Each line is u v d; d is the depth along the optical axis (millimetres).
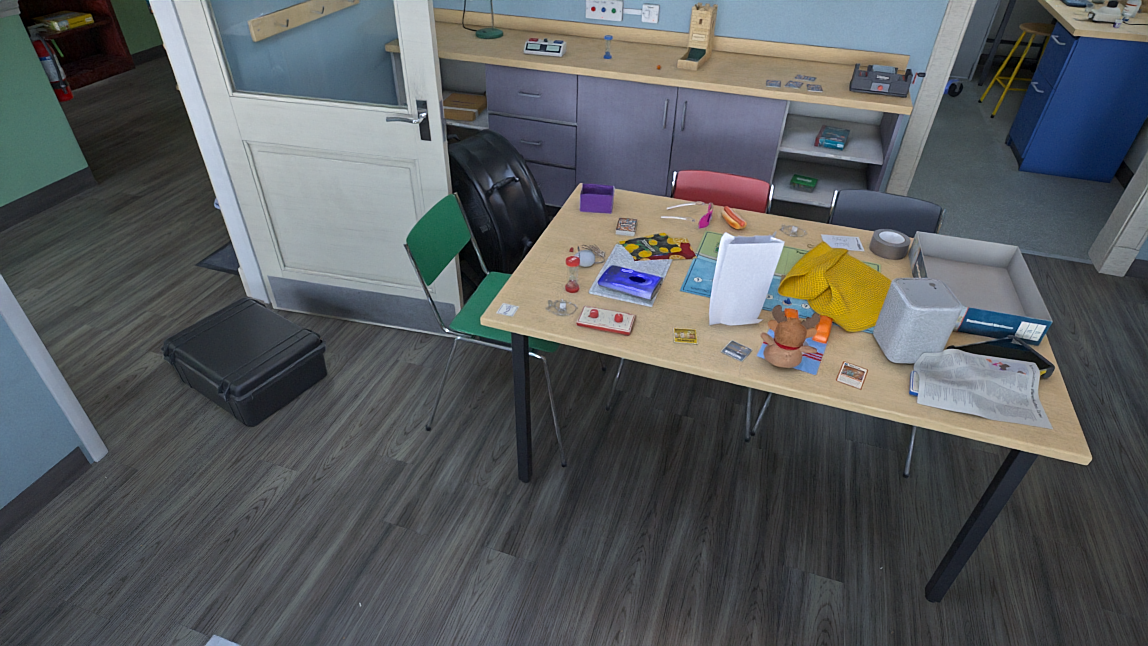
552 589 1999
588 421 2552
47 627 1889
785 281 1989
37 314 3047
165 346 2582
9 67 3511
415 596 1976
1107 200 4081
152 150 4509
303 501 2242
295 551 2091
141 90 5455
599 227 2255
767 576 2042
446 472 2348
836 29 3212
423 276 2195
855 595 1995
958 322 1803
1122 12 4130
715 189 2545
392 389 2680
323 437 2471
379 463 2376
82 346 2870
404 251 2716
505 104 3447
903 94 2887
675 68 3182
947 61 3120
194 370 2506
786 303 1911
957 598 1991
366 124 2399
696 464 2389
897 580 2036
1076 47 3924
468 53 3339
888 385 1646
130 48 5893
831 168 3540
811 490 2303
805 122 3394
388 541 2124
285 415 2559
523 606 1956
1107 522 2212
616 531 2163
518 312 1867
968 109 5323
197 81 2502
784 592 2000
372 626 1902
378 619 1919
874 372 1683
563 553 2097
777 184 3379
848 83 3034
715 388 2706
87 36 5790
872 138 3236
